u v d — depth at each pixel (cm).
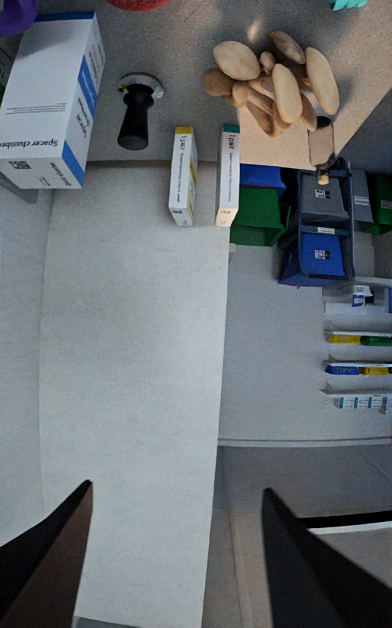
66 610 7.0
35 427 67.0
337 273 208.3
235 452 250.3
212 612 91.2
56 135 24.1
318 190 211.4
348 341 249.8
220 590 102.8
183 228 69.2
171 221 69.4
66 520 7.9
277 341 270.9
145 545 66.9
